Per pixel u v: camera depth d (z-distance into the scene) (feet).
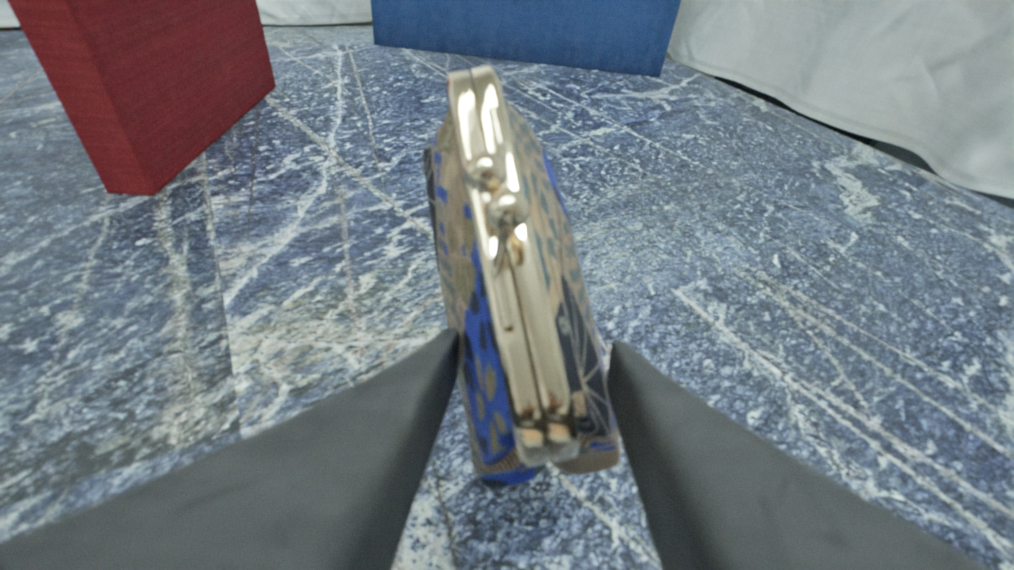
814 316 0.807
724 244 0.953
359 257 0.811
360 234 0.861
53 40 0.714
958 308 0.864
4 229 0.778
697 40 1.909
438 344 0.306
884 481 0.579
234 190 0.932
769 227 1.022
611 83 1.692
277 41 1.693
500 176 0.243
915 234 1.060
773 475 0.180
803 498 0.166
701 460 0.188
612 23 1.692
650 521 0.216
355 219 0.896
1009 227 1.131
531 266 0.269
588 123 1.380
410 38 1.749
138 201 0.873
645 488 0.228
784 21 1.654
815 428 0.630
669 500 0.192
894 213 1.129
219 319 0.675
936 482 0.585
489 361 0.292
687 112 1.534
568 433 0.250
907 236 1.050
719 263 0.900
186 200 0.891
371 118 1.259
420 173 1.056
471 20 1.703
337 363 0.636
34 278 0.701
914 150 1.455
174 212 0.858
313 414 0.203
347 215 0.904
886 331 0.795
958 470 0.601
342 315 0.704
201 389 0.586
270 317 0.687
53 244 0.762
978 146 1.239
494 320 0.263
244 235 0.827
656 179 1.145
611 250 0.899
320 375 0.618
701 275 0.866
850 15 1.450
